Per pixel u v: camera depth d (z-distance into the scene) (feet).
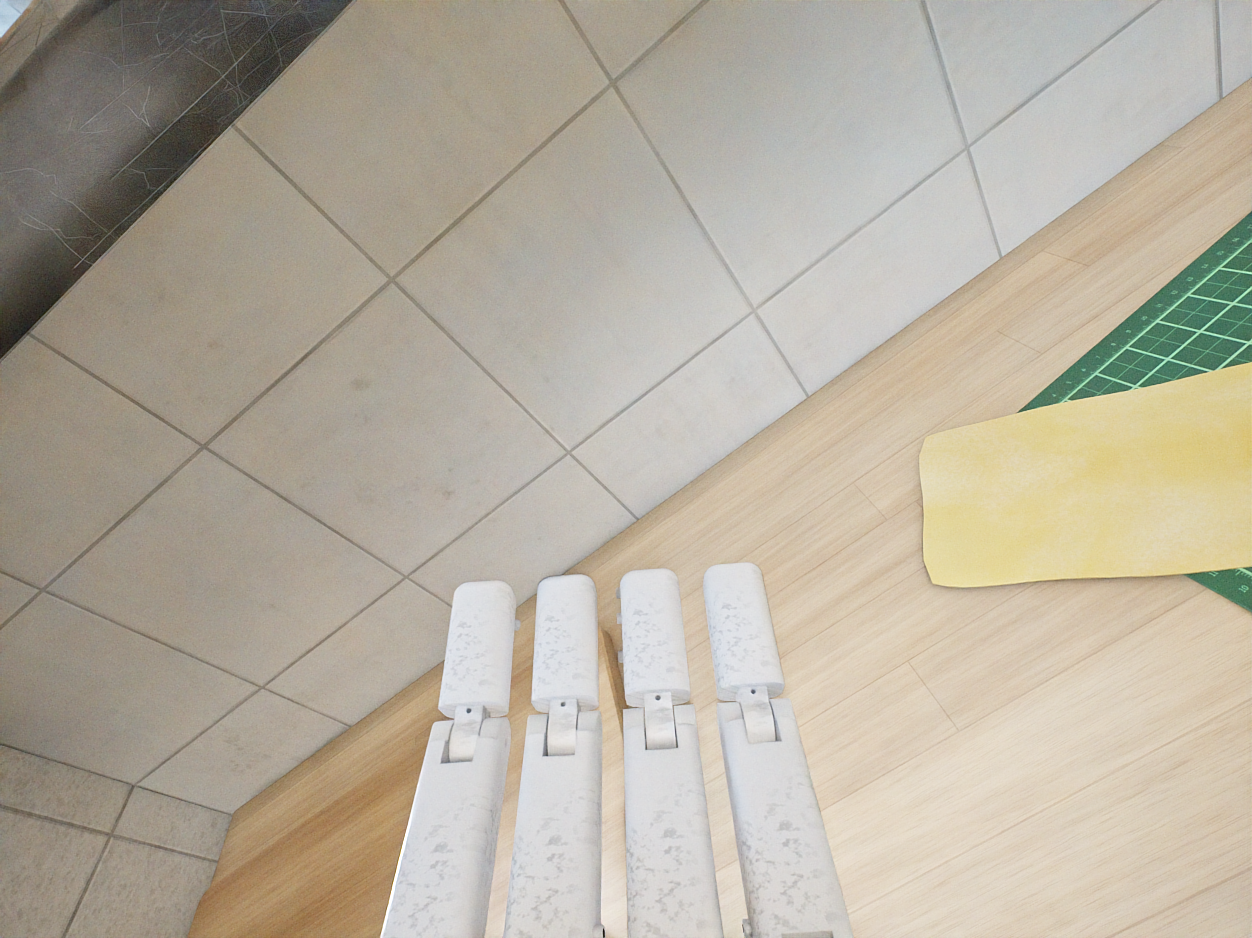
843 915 0.311
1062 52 1.470
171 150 1.195
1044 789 0.936
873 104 1.440
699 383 1.746
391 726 2.014
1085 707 0.968
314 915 1.600
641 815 0.354
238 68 1.151
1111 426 1.207
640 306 1.583
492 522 1.851
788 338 1.730
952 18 1.377
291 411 1.531
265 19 1.122
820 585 1.390
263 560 1.747
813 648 1.304
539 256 1.460
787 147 1.450
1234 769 0.831
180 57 1.124
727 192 1.475
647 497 1.930
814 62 1.364
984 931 0.877
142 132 1.171
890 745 1.100
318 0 1.124
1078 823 0.889
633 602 0.455
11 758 1.900
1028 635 1.079
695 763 0.378
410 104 1.243
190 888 2.075
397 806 1.672
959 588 1.201
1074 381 1.324
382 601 1.922
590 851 0.343
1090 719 0.955
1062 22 1.433
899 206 1.590
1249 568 0.949
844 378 1.771
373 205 1.326
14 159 0.950
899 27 1.363
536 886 0.329
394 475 1.692
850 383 1.743
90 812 1.979
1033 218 1.695
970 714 1.056
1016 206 1.664
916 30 1.374
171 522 1.622
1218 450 1.070
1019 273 1.624
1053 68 1.486
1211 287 1.273
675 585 0.467
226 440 1.535
